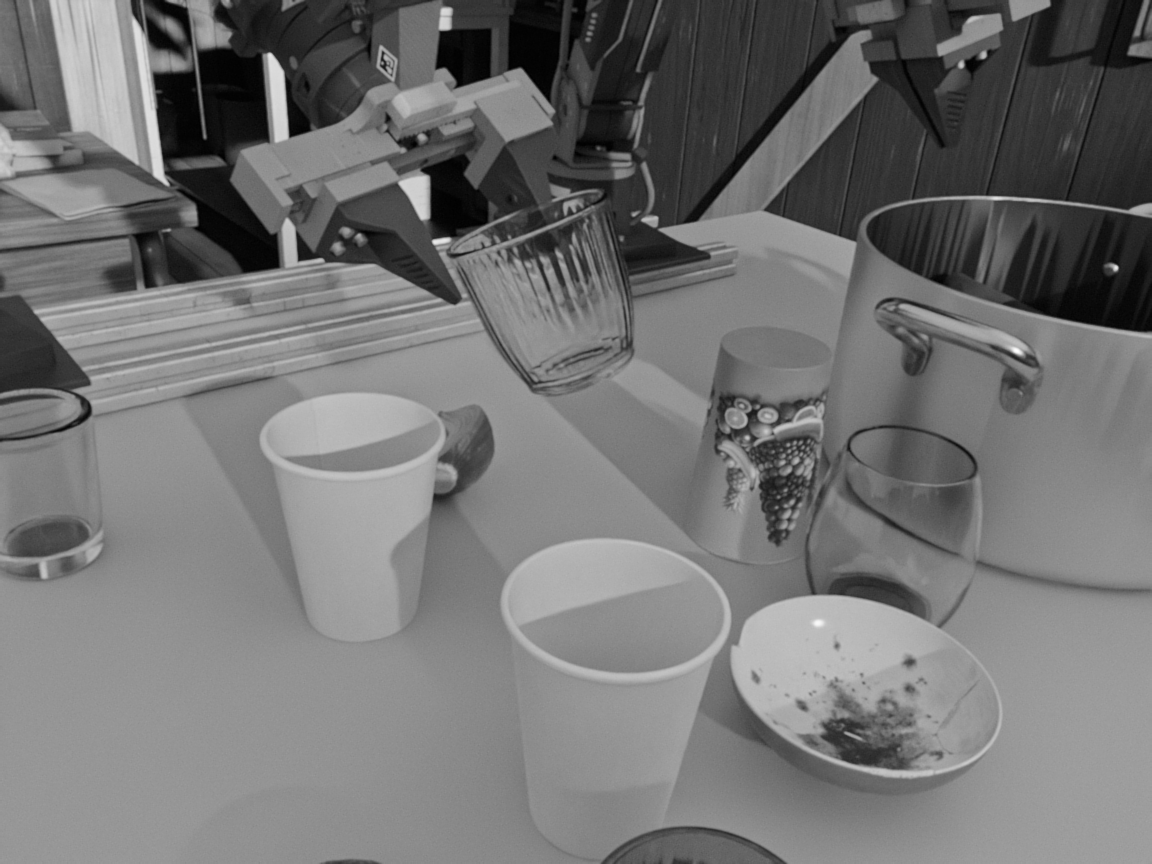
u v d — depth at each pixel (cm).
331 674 52.0
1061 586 62.8
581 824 41.8
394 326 86.9
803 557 63.8
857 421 68.2
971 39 57.5
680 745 41.1
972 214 79.7
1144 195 167.0
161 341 86.8
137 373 75.0
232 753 47.1
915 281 61.3
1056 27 168.1
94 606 55.7
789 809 46.1
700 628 42.9
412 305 89.5
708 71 213.3
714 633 41.4
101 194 131.6
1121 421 56.8
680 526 66.1
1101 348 55.5
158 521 63.2
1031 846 45.2
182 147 513.5
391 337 87.4
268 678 51.5
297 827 43.6
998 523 61.7
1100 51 165.0
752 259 116.5
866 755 48.0
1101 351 55.5
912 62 60.4
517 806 45.3
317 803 44.8
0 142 136.1
